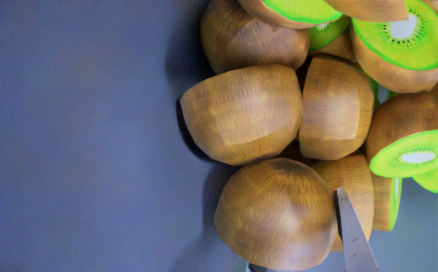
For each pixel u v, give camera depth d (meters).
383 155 0.162
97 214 0.113
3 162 0.062
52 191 0.086
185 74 0.181
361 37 0.149
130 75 0.122
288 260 0.136
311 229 0.135
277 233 0.134
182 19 0.158
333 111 0.161
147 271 0.138
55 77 0.073
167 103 0.164
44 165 0.080
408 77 0.140
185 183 0.178
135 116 0.134
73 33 0.072
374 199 0.194
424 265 0.203
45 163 0.081
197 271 0.167
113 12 0.088
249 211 0.138
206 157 0.201
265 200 0.137
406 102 0.153
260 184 0.143
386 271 0.212
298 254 0.136
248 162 0.157
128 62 0.116
